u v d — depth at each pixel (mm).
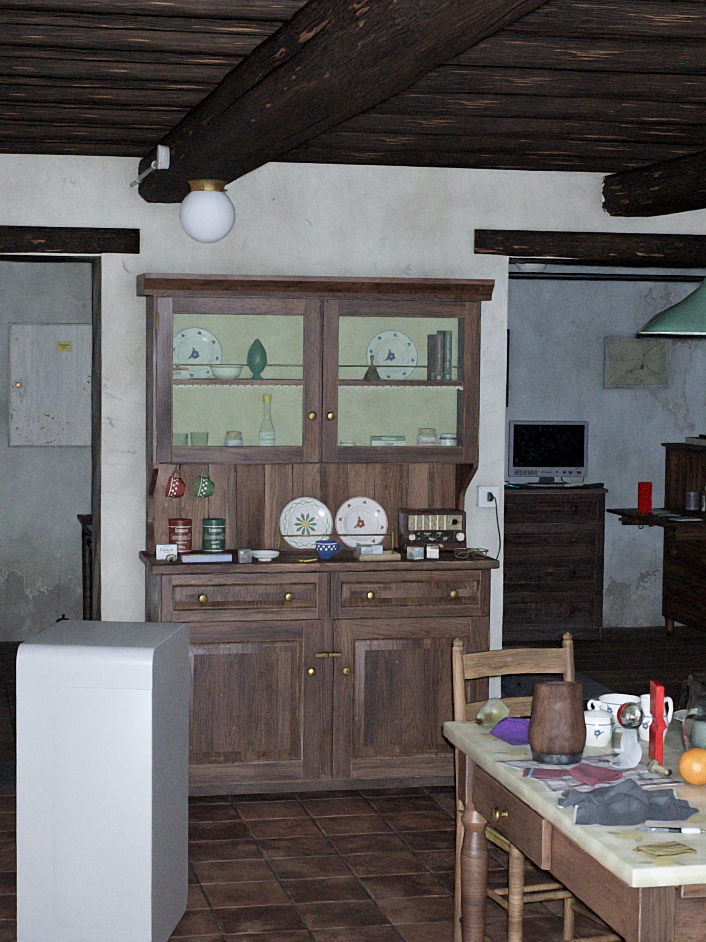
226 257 7056
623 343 11034
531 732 4100
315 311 6847
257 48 4209
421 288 6911
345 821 6556
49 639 5069
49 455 10380
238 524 7116
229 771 6710
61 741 4955
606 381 11028
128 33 4219
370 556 6802
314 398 6869
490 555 7362
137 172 6959
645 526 11170
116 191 6948
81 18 4197
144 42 4235
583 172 7334
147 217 6980
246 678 6701
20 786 4979
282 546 7159
